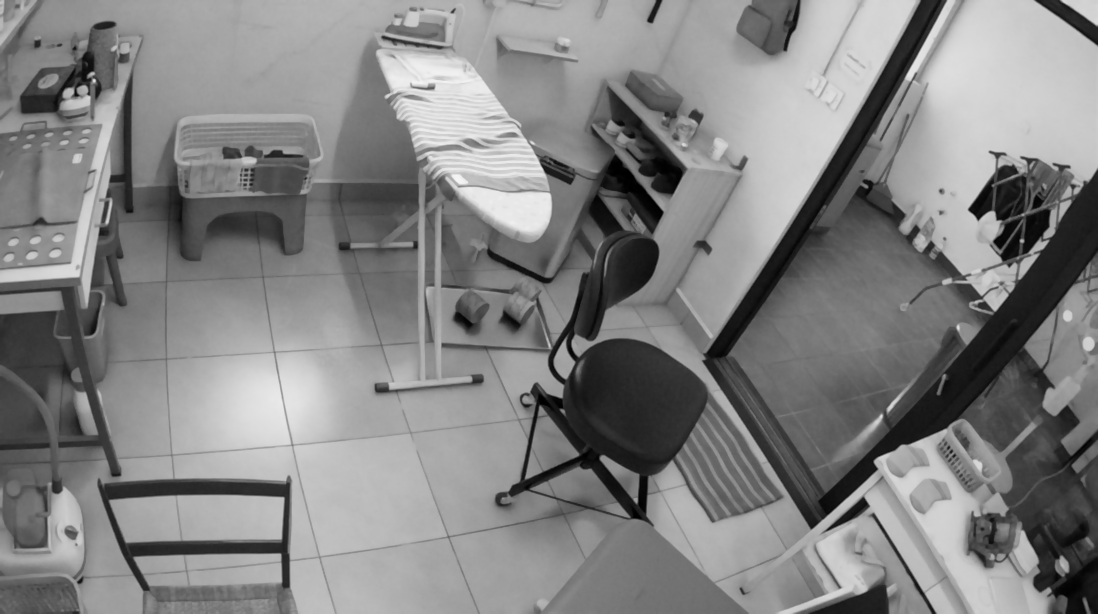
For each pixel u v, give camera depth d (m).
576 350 2.737
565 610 1.249
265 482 0.998
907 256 4.872
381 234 2.870
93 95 1.449
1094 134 3.583
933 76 4.889
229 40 2.170
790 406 2.932
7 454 1.502
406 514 1.946
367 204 2.995
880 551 1.969
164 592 1.108
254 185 2.245
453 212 3.163
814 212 2.460
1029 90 4.056
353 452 2.041
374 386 2.263
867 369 3.398
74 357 1.711
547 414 2.329
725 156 2.751
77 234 1.208
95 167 1.379
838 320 3.668
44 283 1.096
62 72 1.533
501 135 1.952
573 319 1.905
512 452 2.256
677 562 1.428
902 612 1.774
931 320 4.184
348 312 2.471
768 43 2.367
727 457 2.557
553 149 2.626
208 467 1.803
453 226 3.081
